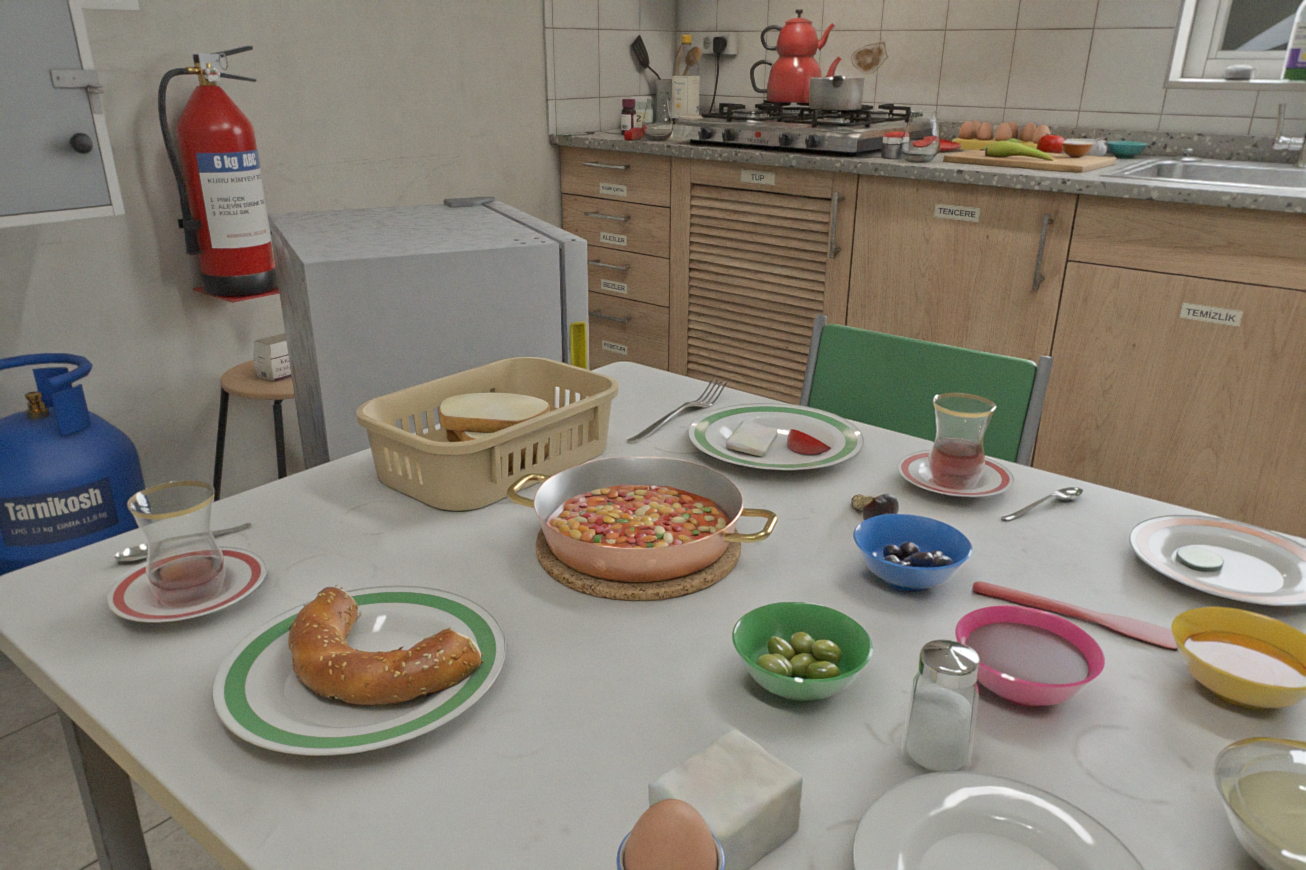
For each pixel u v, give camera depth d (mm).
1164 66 2414
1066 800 565
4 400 1990
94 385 2117
